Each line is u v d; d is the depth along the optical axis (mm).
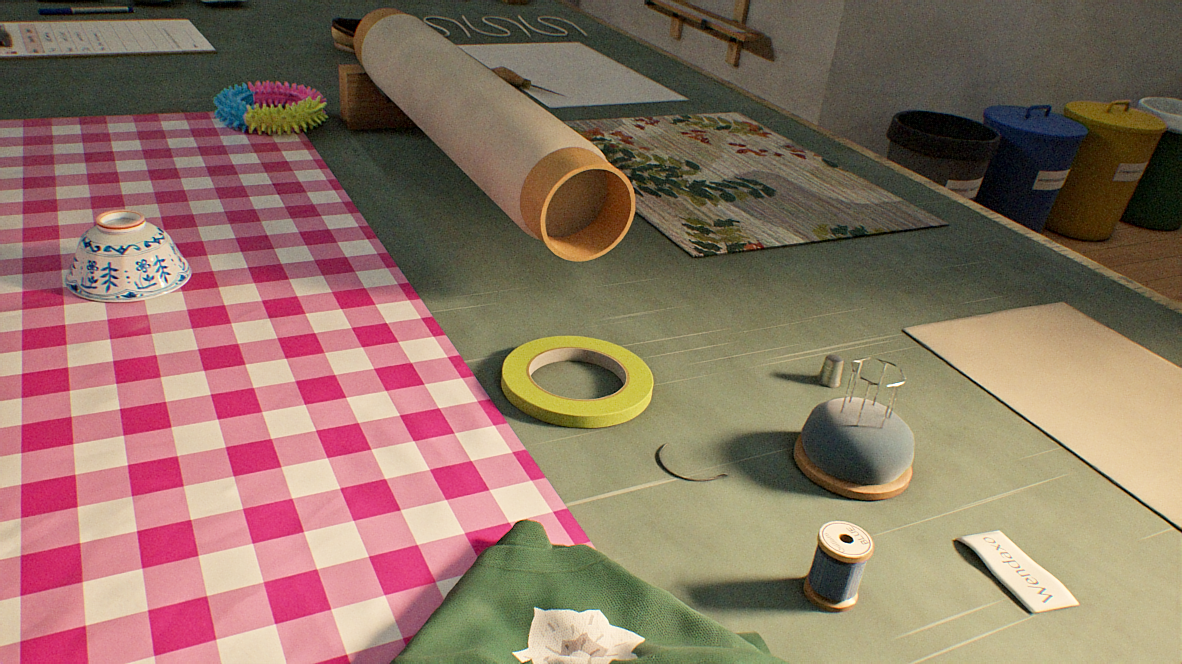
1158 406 811
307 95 1251
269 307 815
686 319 872
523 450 673
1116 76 3825
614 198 855
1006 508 670
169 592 528
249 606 525
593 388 755
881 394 789
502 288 891
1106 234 3674
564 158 805
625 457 680
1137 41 3777
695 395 760
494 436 684
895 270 1015
